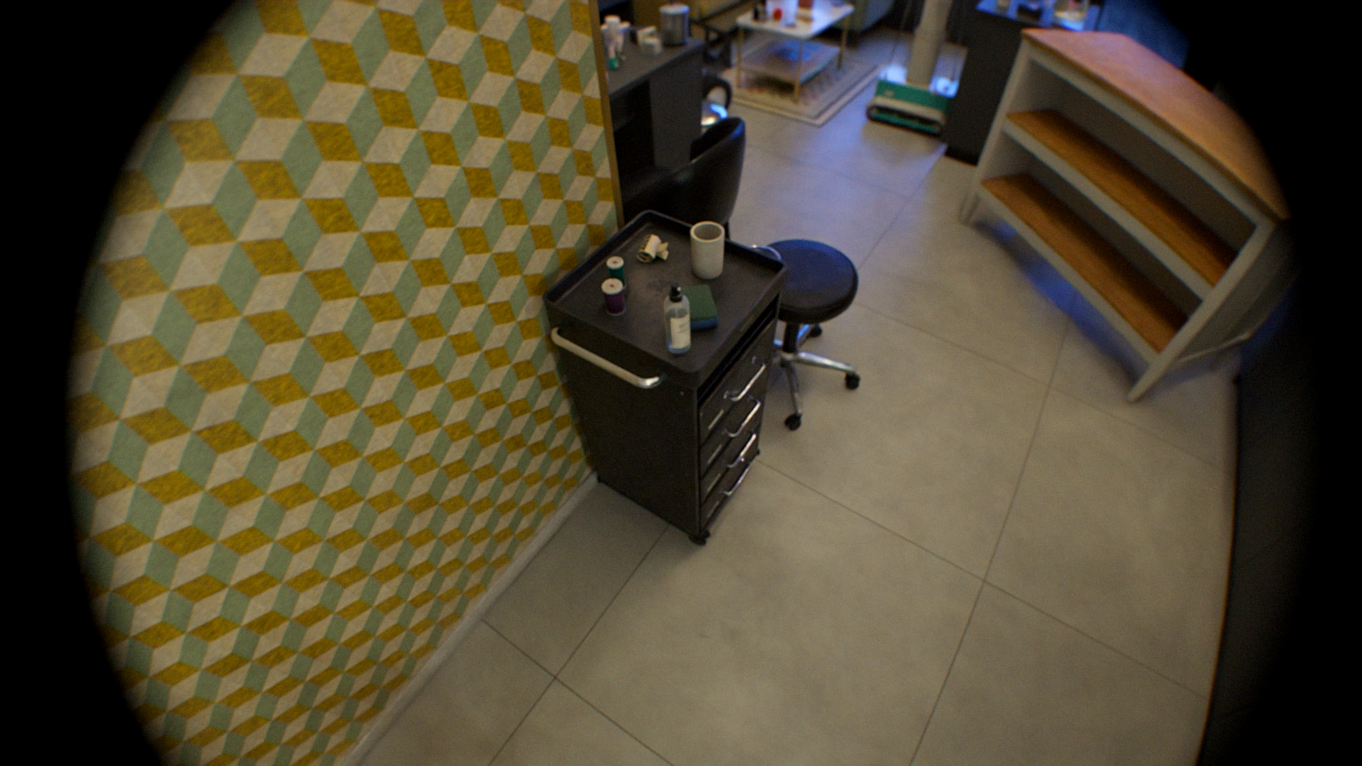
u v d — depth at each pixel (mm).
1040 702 1391
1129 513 1708
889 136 3122
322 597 995
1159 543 1643
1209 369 2075
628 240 1244
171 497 666
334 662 1096
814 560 1643
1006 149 2300
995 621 1525
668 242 1239
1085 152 1960
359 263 778
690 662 1480
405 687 1363
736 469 1584
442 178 832
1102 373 2060
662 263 1197
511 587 1604
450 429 1111
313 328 760
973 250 2495
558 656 1490
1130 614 1516
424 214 835
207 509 722
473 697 1425
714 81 3013
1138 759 1284
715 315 1054
